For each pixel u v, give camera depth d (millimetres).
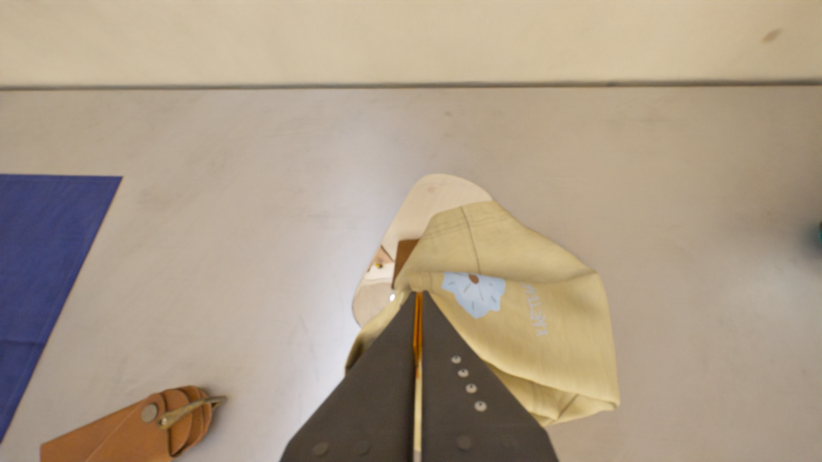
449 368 130
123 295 307
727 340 257
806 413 236
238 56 374
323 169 345
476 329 227
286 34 345
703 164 316
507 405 110
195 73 400
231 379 272
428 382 125
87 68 404
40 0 328
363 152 350
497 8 307
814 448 228
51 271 321
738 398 242
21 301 311
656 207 303
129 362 283
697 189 307
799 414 236
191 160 361
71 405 273
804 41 316
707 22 306
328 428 107
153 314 298
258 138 367
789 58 333
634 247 291
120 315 300
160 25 345
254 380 271
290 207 330
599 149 331
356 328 281
